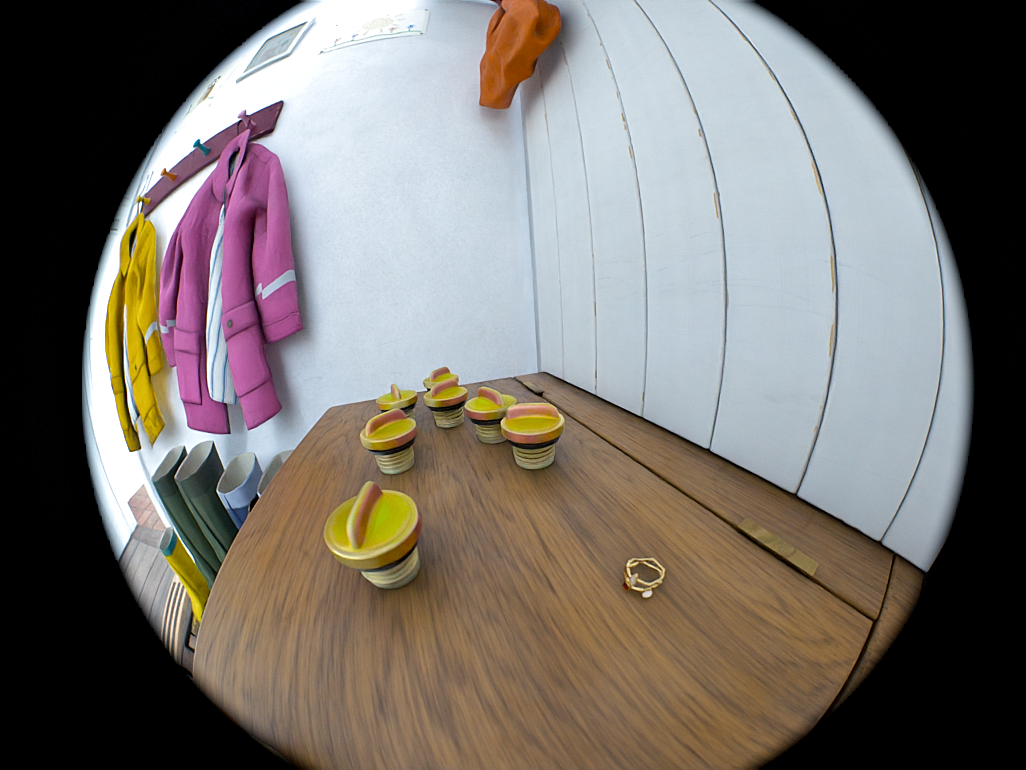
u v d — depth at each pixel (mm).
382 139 342
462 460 237
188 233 155
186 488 179
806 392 118
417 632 84
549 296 451
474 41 293
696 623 76
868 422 72
